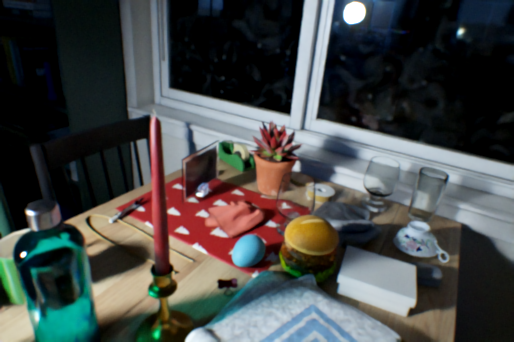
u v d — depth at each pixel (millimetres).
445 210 951
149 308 571
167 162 1503
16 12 1349
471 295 1002
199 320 557
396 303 596
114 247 705
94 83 1341
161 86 1524
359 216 884
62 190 2030
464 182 1004
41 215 371
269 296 569
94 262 659
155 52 1462
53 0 1129
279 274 639
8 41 1488
